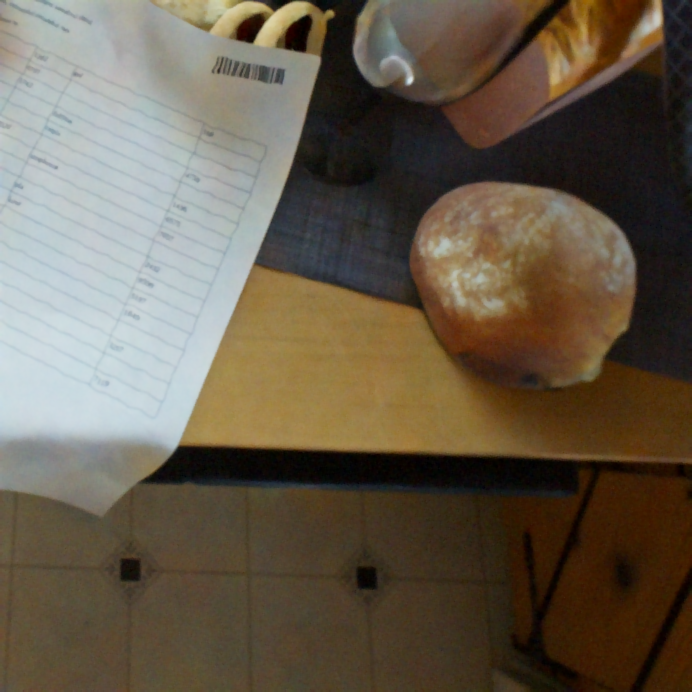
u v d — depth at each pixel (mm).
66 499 467
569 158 471
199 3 455
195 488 1262
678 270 452
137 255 451
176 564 1230
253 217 457
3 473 441
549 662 1029
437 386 433
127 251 452
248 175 463
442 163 469
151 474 459
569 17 381
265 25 445
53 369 432
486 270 398
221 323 441
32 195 460
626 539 890
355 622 1209
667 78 386
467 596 1221
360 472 459
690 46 377
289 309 445
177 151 469
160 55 470
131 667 1188
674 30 379
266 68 440
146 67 480
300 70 439
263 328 441
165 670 1188
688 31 376
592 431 427
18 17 494
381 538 1244
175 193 461
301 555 1235
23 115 475
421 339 441
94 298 444
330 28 494
